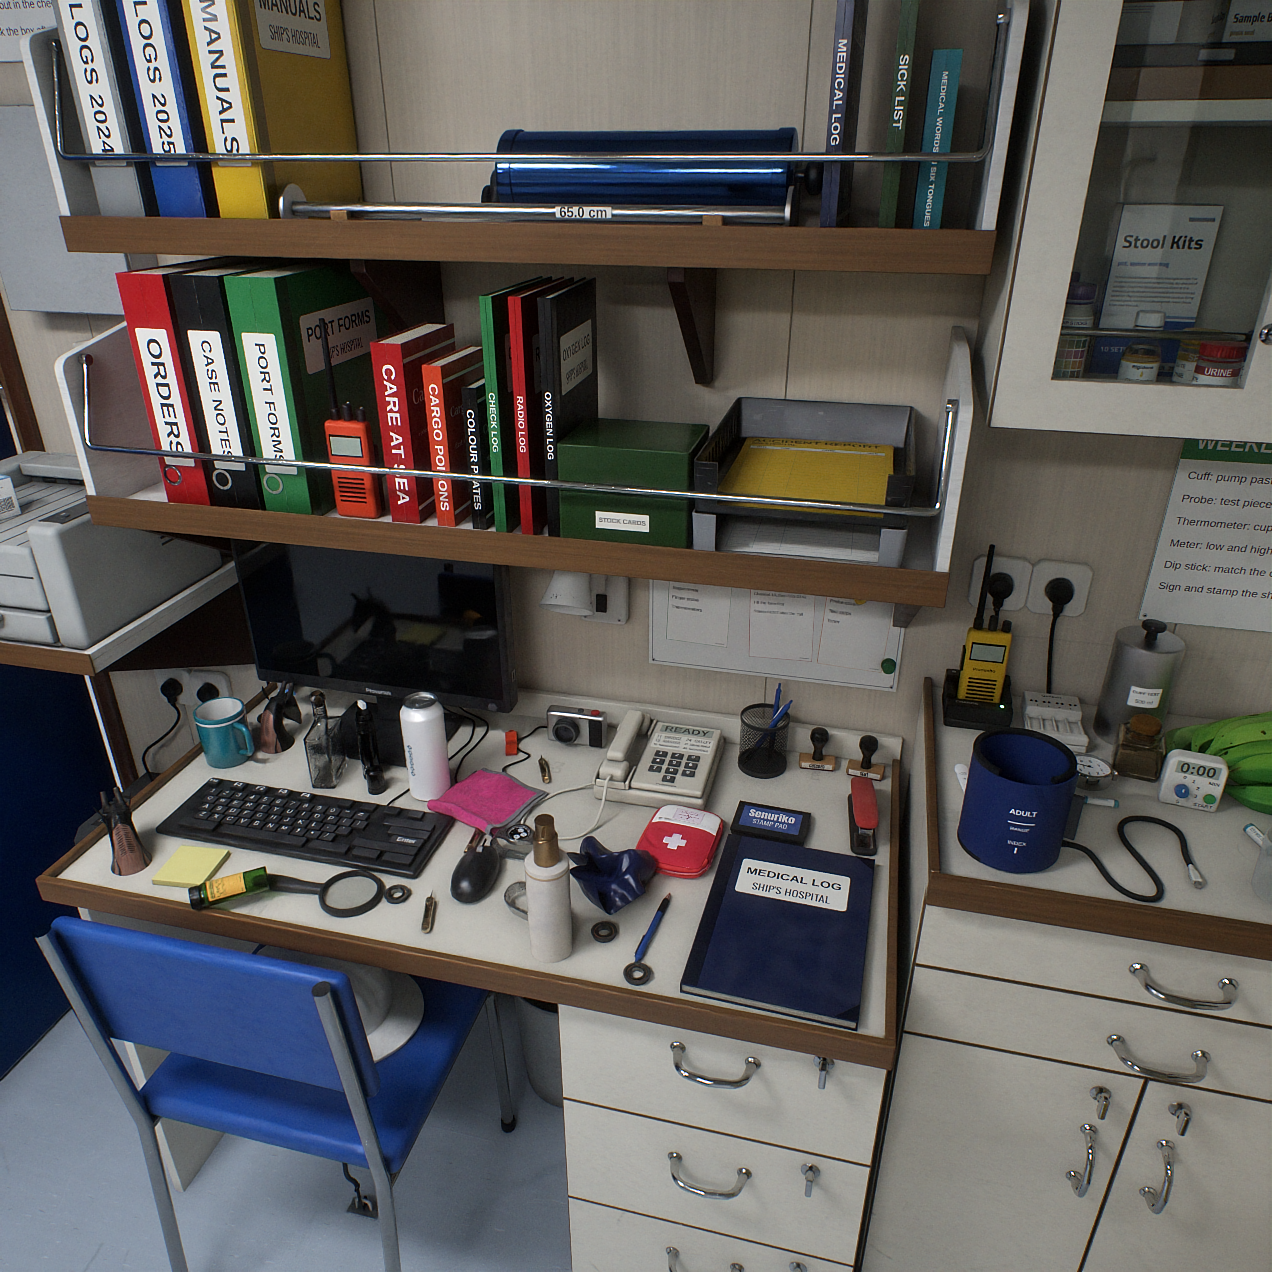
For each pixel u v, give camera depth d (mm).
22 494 1613
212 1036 1241
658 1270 1453
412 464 1285
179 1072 1425
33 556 1401
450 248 1168
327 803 1512
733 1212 1347
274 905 1328
